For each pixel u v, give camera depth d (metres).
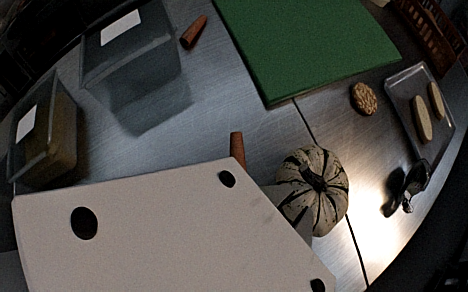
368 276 0.247
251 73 0.360
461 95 0.371
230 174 0.075
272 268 0.054
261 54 0.361
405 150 0.312
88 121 0.346
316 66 0.353
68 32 1.458
